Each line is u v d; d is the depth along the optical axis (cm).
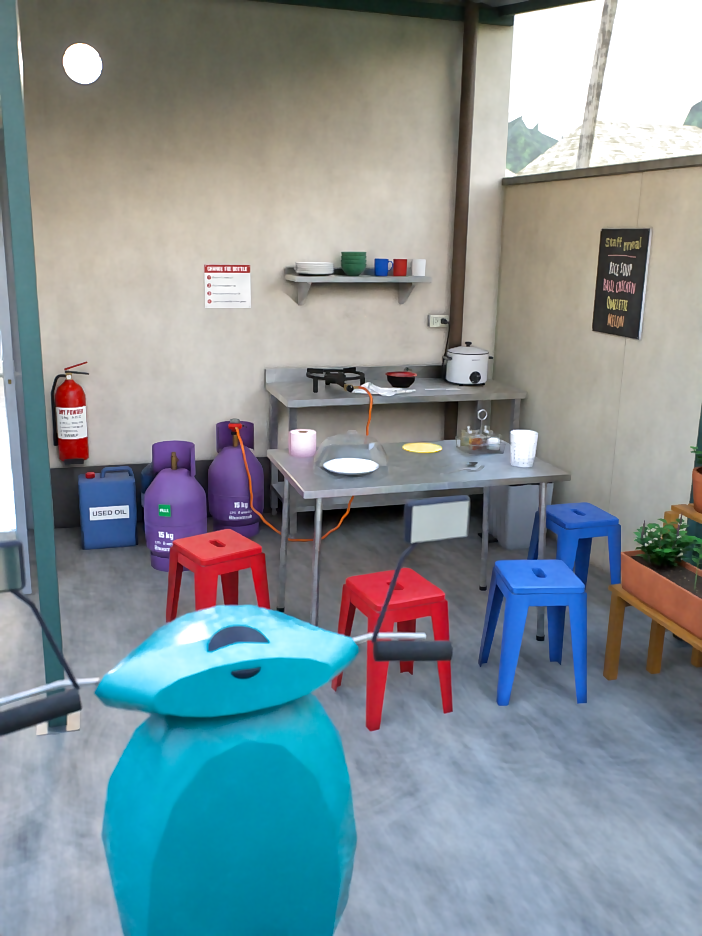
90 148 454.1
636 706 319.5
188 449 442.3
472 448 377.0
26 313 262.5
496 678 337.7
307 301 508.1
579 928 215.9
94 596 405.6
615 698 324.8
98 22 440.7
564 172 457.6
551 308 481.8
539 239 489.9
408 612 298.0
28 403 269.1
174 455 433.7
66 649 353.9
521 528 474.1
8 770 274.1
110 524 464.5
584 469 459.2
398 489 328.2
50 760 279.7
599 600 413.0
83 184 457.5
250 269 493.9
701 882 232.3
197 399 503.6
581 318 453.7
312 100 480.7
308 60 474.8
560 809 260.9
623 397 422.5
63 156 451.3
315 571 332.5
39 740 290.5
